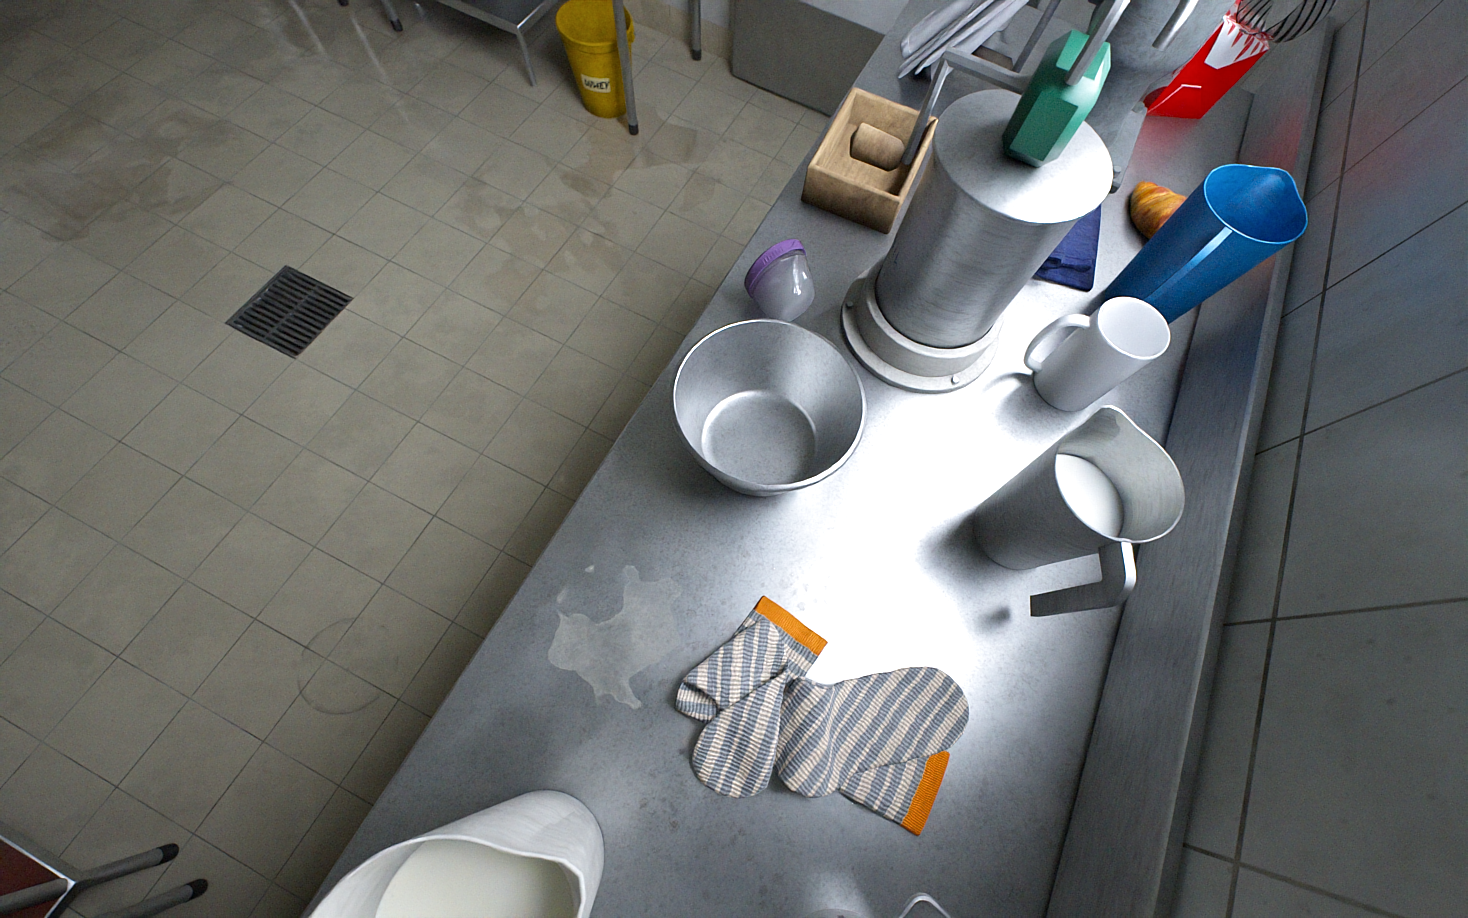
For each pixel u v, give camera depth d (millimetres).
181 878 1096
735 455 506
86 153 1659
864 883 404
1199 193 479
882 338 522
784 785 401
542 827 306
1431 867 239
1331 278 465
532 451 1449
